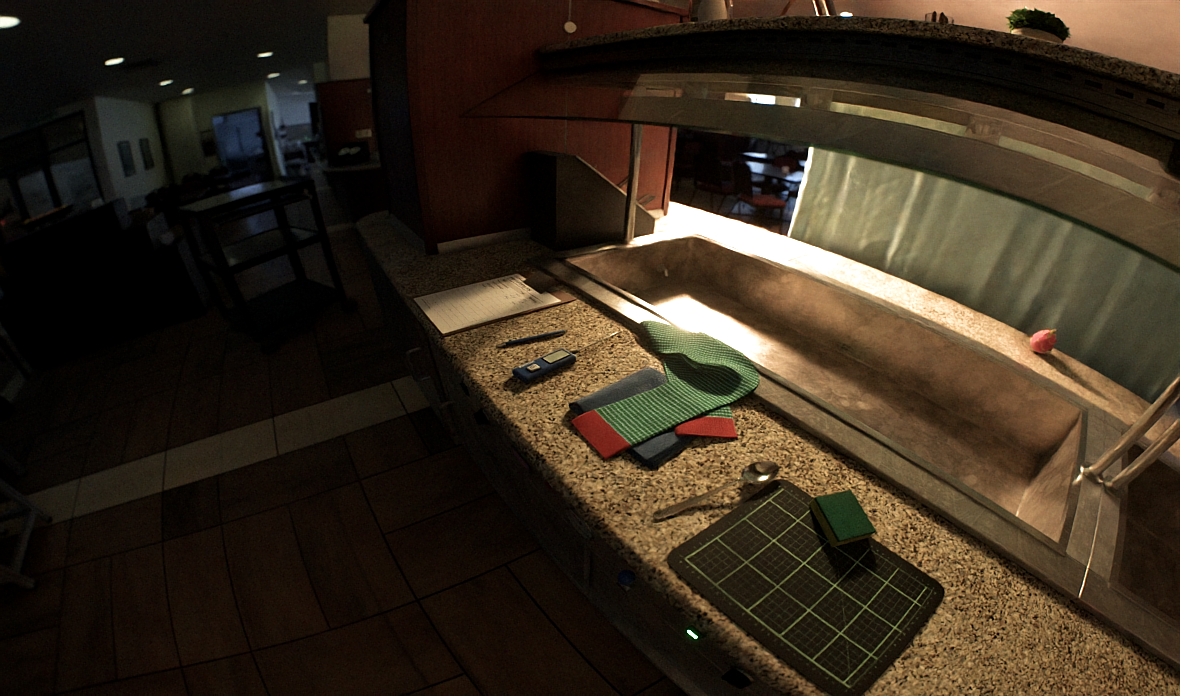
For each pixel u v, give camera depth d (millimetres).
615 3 1029
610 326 892
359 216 3767
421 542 1195
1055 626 243
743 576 401
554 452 576
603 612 850
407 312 1081
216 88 5033
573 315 928
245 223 4715
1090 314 810
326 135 3411
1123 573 364
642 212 1378
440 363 1056
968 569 365
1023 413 738
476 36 904
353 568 1063
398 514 1285
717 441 603
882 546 420
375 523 1237
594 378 732
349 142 3601
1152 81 159
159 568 828
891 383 1011
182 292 2227
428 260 1199
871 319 1030
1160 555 355
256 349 2103
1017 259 967
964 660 250
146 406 1542
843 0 1854
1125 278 674
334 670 724
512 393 687
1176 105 155
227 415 1599
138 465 1204
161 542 926
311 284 2507
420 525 1256
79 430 1255
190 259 2293
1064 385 715
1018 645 241
